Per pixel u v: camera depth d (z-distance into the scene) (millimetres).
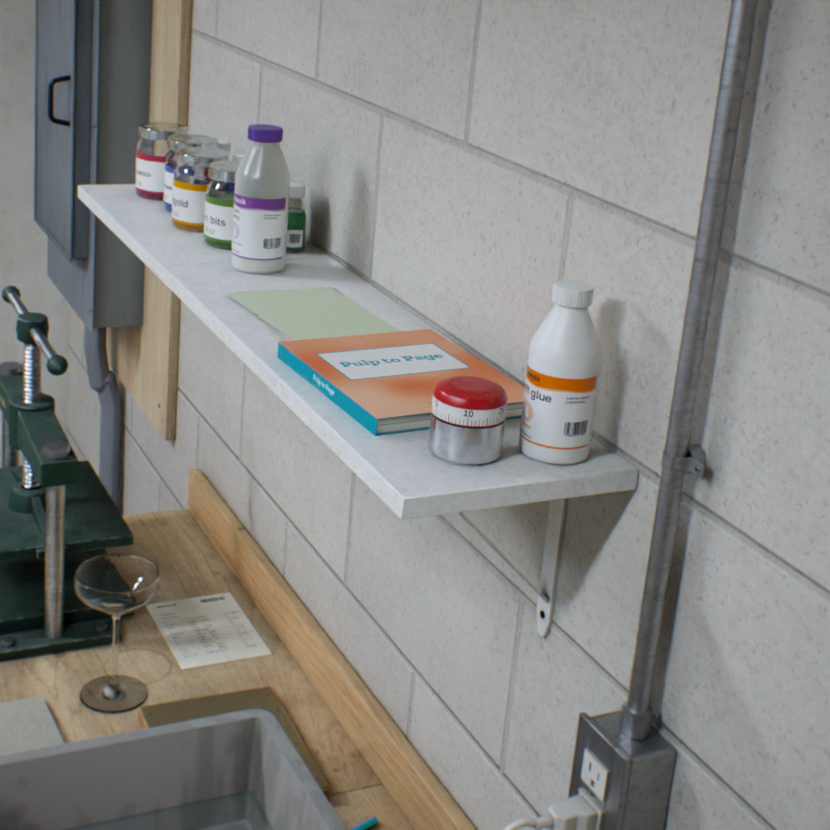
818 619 986
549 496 1139
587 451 1177
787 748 1023
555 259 1276
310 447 1849
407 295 1559
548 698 1328
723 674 1086
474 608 1454
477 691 1458
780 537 1018
